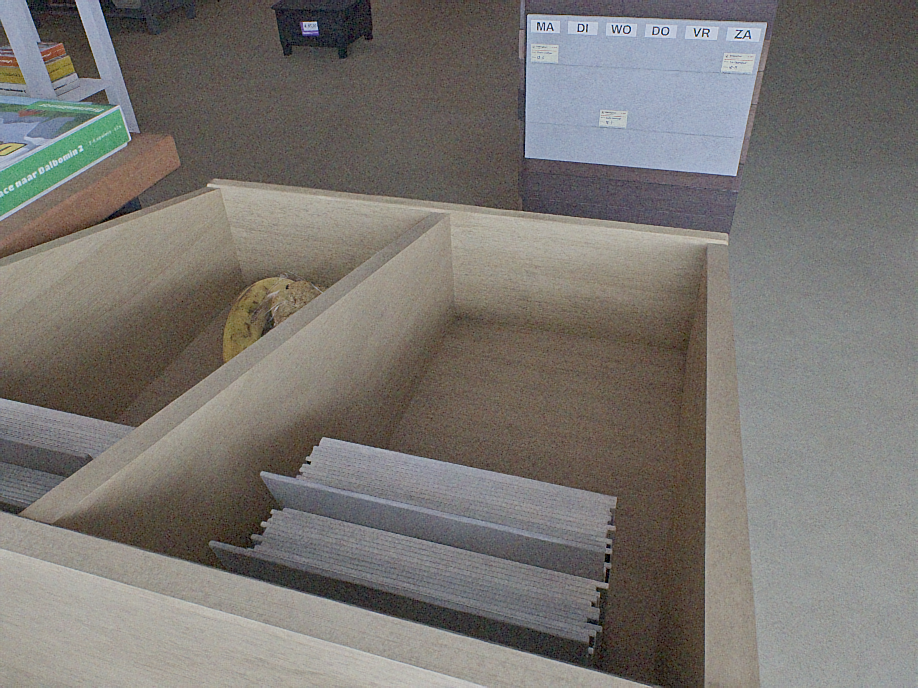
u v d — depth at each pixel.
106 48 2.896
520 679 0.241
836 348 1.828
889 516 1.411
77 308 0.666
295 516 0.404
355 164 2.848
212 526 0.423
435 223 0.737
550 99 1.842
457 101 3.379
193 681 0.309
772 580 1.308
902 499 1.442
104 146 0.783
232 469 0.435
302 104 3.427
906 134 2.879
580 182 1.964
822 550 1.355
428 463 0.433
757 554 1.353
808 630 1.230
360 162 2.862
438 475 0.426
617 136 1.840
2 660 0.370
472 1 4.957
